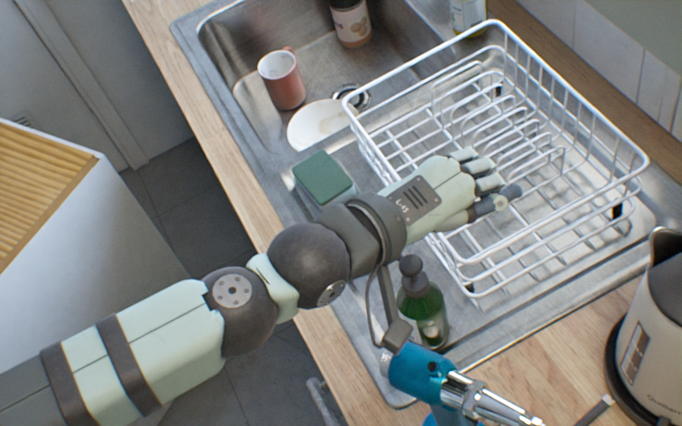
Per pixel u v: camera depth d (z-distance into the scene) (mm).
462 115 1284
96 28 2255
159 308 575
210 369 589
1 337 1534
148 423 2041
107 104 2425
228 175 1313
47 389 546
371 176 1251
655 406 901
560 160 1190
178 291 582
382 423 1007
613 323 1020
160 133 2612
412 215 667
